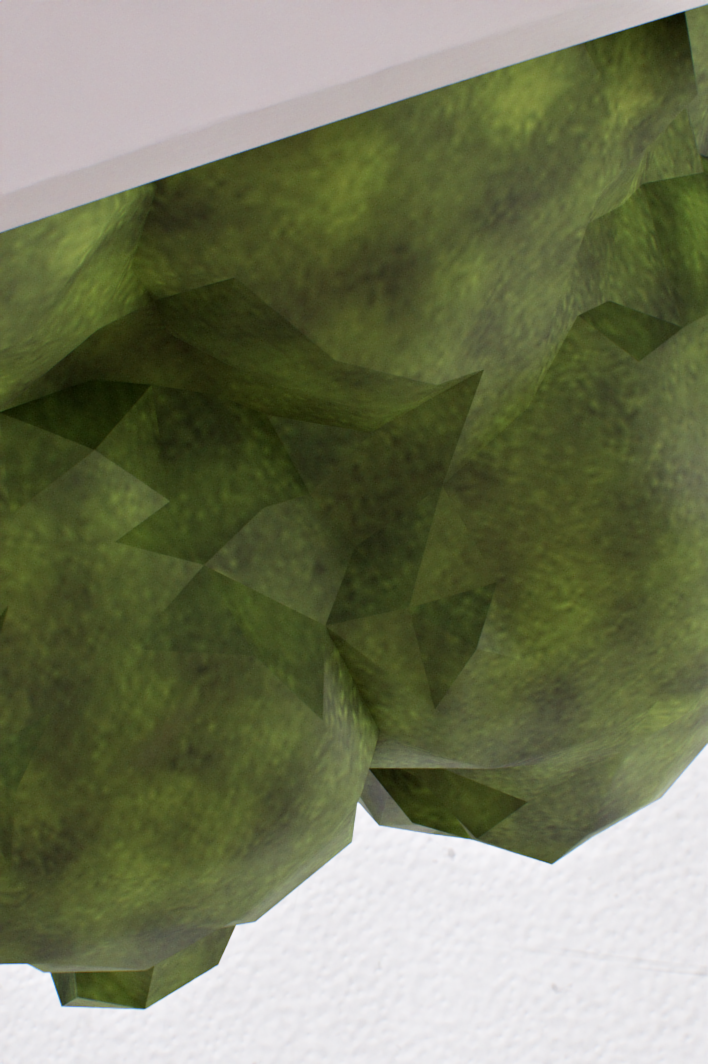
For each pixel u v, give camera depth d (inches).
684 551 5.15
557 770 5.64
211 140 2.67
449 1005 13.39
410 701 5.17
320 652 5.03
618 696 5.36
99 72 2.38
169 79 2.45
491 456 4.96
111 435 4.75
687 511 5.13
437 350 4.57
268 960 13.93
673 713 5.52
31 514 4.66
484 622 5.08
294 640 4.98
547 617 5.16
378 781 6.71
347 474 4.99
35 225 3.97
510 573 5.10
